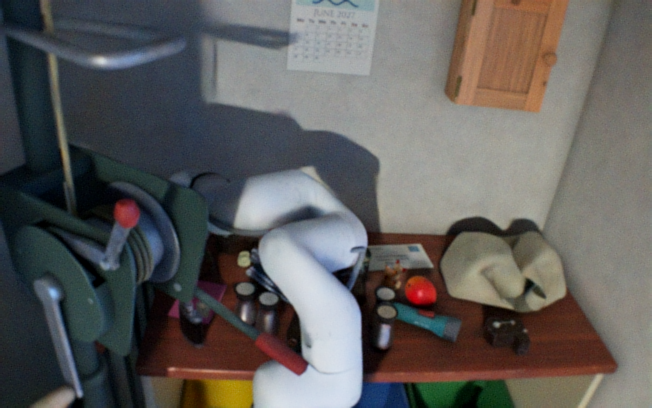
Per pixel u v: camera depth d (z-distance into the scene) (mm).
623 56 1216
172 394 1392
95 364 782
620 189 1227
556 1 1157
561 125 1428
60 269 531
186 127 1359
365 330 1203
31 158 584
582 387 1266
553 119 1417
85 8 1178
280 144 1404
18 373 1797
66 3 1167
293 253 677
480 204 1547
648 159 1125
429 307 1292
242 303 1128
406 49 1292
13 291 1599
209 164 1419
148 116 1335
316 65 1296
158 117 1339
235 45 1258
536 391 1496
